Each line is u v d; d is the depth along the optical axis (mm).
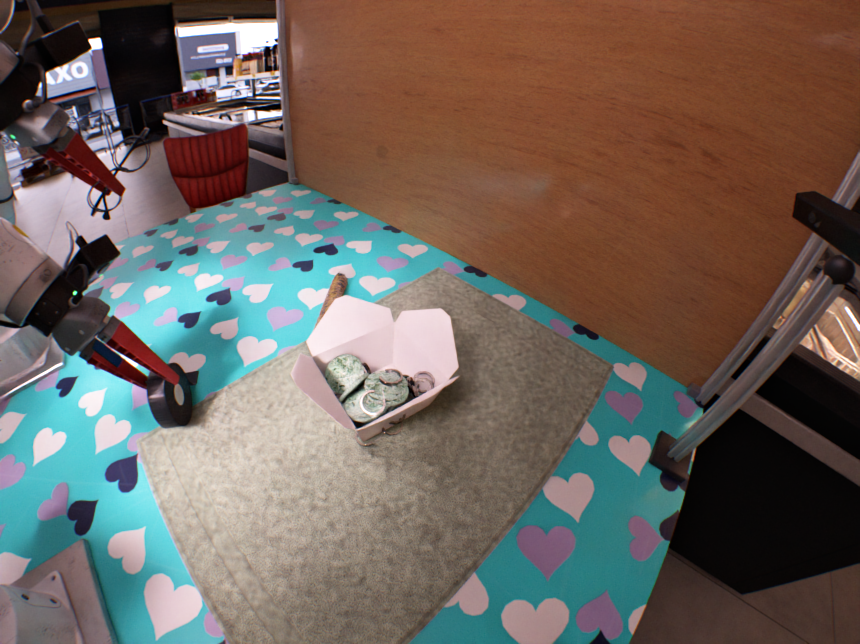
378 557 282
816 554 413
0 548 183
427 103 601
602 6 318
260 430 382
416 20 516
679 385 479
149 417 370
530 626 231
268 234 789
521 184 553
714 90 282
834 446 339
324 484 339
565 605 245
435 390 333
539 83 441
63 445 303
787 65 208
